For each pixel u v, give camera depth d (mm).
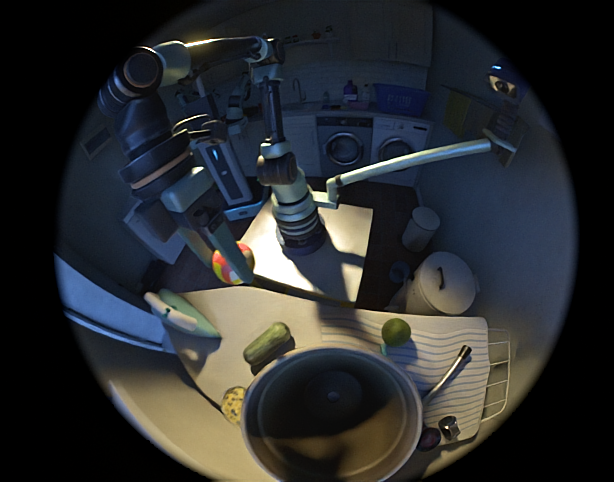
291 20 986
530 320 274
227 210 1698
